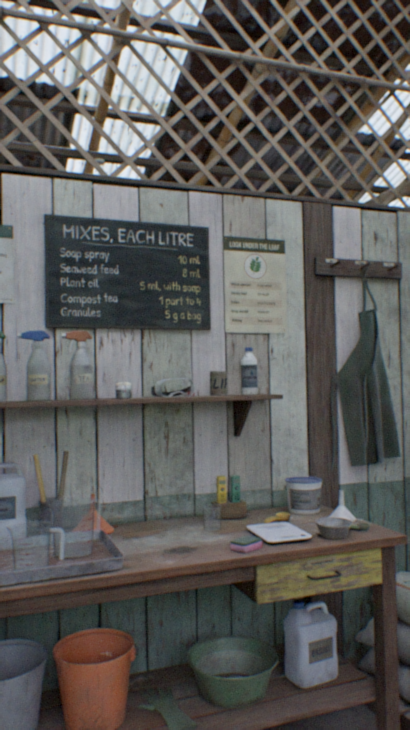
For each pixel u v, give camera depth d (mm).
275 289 2559
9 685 1728
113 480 2291
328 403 2645
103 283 2281
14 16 2224
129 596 1717
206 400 2239
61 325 2221
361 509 2690
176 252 2391
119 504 2297
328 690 2109
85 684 1847
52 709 2021
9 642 1989
